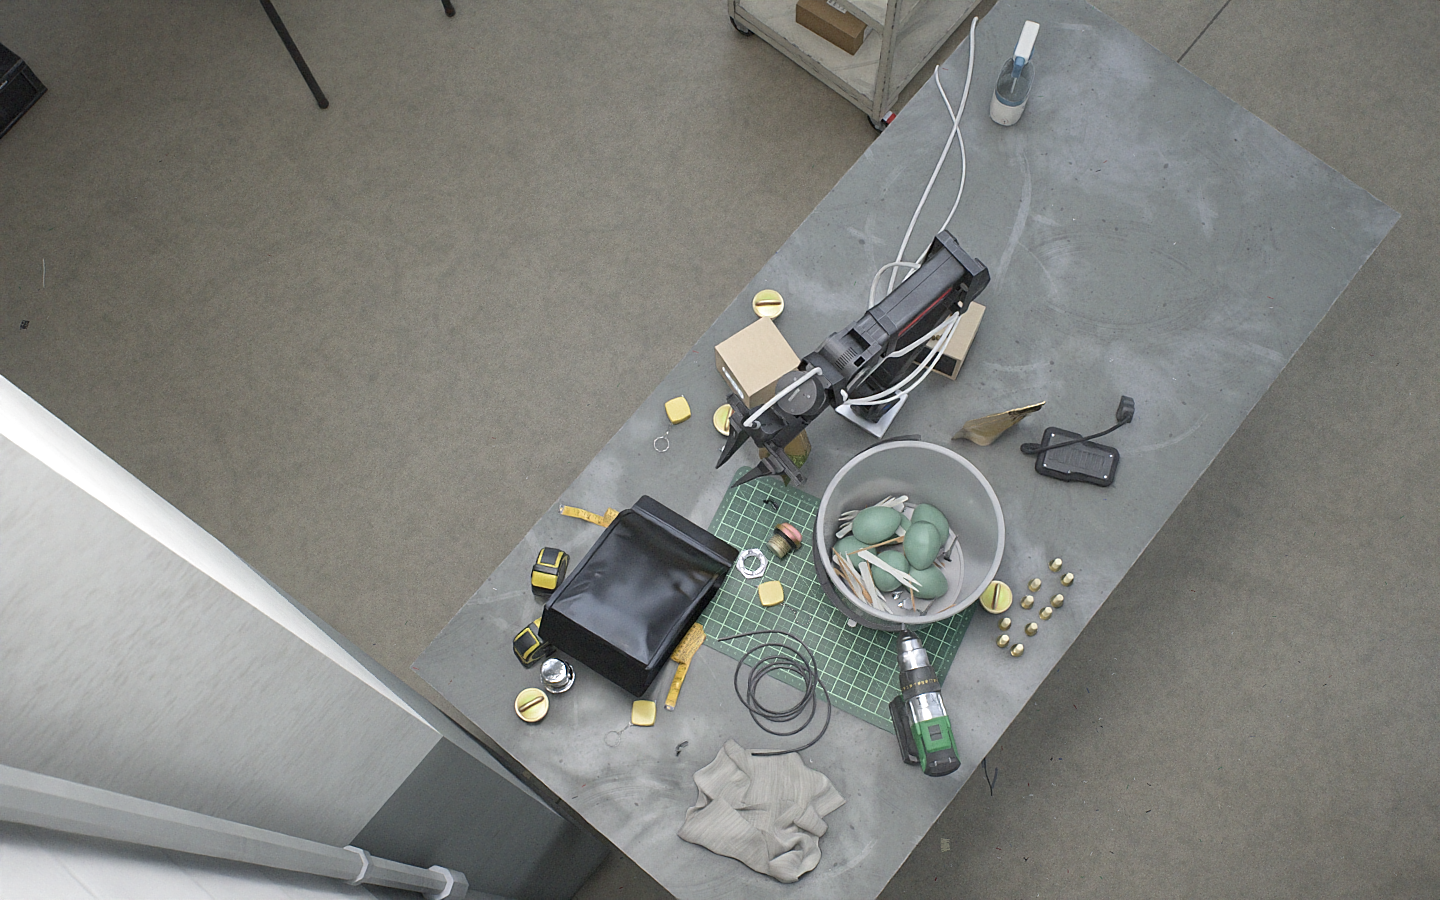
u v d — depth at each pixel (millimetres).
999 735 2554
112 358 3664
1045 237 2806
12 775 742
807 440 2514
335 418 3617
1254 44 3876
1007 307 2768
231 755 1099
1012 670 2584
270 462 3588
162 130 3833
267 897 1123
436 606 3488
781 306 2732
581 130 3824
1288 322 2756
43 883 756
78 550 751
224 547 1555
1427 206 3747
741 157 3799
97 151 3818
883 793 2529
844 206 2827
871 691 2573
